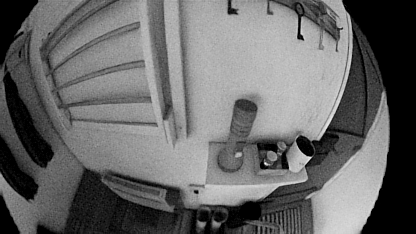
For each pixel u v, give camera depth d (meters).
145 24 0.162
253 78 0.264
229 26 0.192
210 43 0.228
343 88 0.166
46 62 0.207
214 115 0.355
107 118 0.425
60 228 0.387
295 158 0.285
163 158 0.538
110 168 0.767
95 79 0.312
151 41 0.191
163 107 0.309
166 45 0.221
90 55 0.252
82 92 0.350
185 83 0.303
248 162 0.355
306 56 0.177
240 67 0.253
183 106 0.321
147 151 0.522
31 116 0.338
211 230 0.913
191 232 0.962
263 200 0.838
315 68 0.185
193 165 0.541
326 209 0.553
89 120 0.442
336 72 0.152
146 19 0.154
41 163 0.366
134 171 0.696
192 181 0.654
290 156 0.308
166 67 0.279
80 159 0.864
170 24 0.187
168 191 0.703
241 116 0.227
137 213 1.049
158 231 0.965
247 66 0.248
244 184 0.306
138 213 1.049
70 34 0.181
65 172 0.702
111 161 0.677
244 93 0.295
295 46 0.174
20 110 0.186
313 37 0.131
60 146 0.676
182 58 0.251
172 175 0.637
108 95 0.352
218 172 0.340
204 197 0.825
